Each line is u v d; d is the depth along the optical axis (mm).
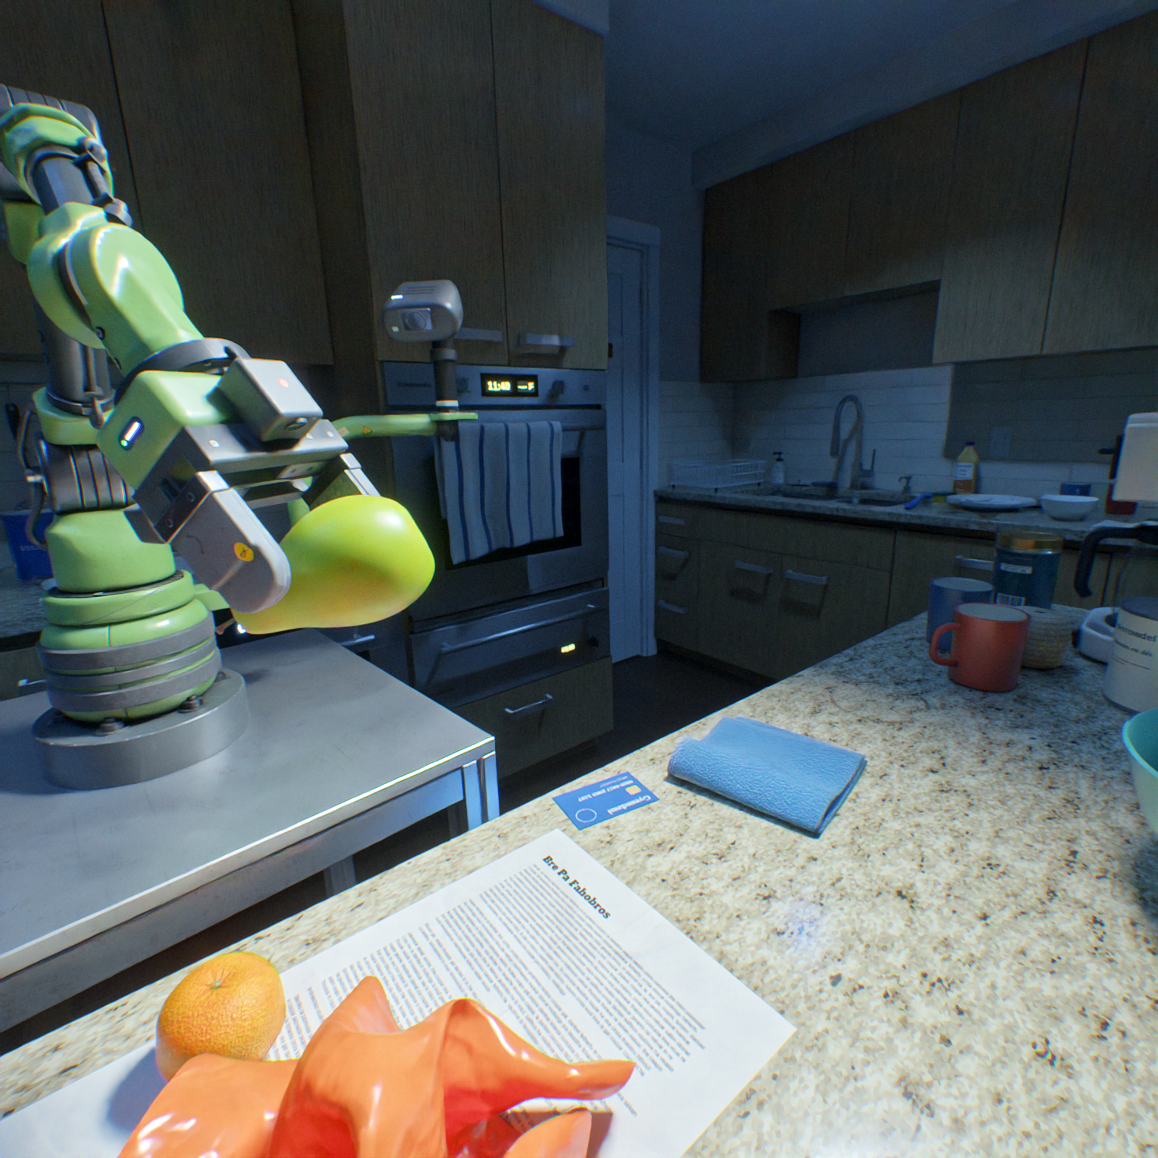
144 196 1452
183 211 1503
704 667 3148
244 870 466
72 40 1331
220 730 600
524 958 398
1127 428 762
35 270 291
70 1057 342
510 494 1745
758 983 376
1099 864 467
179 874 436
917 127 2220
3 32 1266
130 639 545
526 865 481
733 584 2824
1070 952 392
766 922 421
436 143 1527
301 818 495
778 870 470
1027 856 477
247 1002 324
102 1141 301
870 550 2287
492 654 1908
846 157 2430
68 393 499
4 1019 379
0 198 408
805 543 2495
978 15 1948
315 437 333
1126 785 564
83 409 504
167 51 1432
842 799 551
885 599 2275
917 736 659
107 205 322
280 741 618
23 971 382
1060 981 372
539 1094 274
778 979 378
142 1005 372
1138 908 425
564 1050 339
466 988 378
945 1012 355
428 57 1479
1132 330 1868
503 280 1708
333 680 764
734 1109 308
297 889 1701
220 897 457
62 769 539
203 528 272
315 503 361
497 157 1634
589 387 1961
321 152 1588
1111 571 1745
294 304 1691
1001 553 1062
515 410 1805
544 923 425
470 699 1886
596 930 418
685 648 3275
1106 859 472
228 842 468
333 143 1517
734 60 2158
